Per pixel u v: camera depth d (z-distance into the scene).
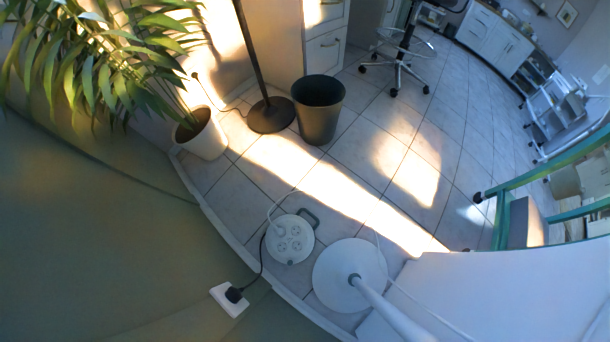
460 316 0.184
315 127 0.616
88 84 0.104
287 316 0.397
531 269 0.095
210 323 0.185
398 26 1.115
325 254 0.573
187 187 0.662
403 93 0.894
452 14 1.208
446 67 1.082
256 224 0.646
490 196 0.506
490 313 0.126
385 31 0.940
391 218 0.629
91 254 0.090
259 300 0.383
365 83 0.926
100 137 0.232
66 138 0.101
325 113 0.536
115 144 0.298
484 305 0.150
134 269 0.149
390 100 0.867
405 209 0.638
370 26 0.893
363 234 0.614
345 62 1.024
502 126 0.815
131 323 0.083
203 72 0.650
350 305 0.494
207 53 0.591
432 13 1.323
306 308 0.507
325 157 0.739
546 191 0.559
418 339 0.118
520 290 0.096
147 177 0.374
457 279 0.264
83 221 0.101
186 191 0.627
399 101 0.865
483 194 0.545
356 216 0.641
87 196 0.128
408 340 0.131
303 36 0.498
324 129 0.632
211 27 0.501
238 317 0.250
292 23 0.463
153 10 0.249
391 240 0.597
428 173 0.690
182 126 0.606
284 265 0.585
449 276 0.297
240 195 0.692
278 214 0.657
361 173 0.704
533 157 0.694
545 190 0.564
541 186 0.585
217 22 0.502
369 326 0.431
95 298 0.061
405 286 0.443
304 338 0.332
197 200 0.643
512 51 0.741
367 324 0.450
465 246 0.548
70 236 0.068
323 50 0.640
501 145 0.743
